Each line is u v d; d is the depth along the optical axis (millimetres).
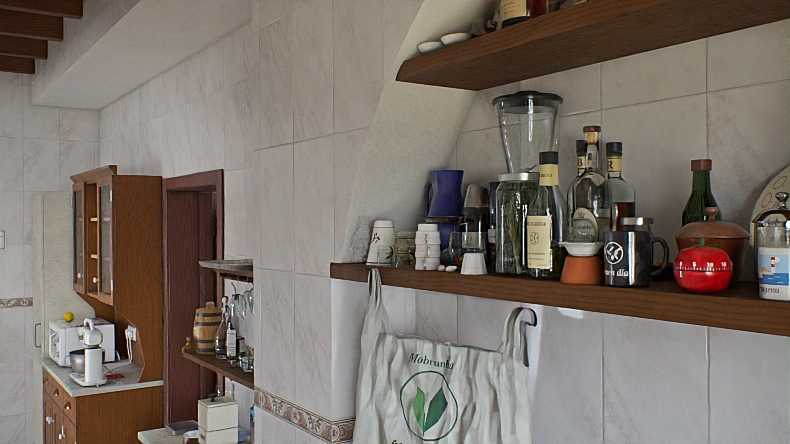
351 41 1929
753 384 1318
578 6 1308
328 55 2034
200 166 3785
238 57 3344
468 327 1987
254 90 2467
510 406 1519
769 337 1293
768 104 1292
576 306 1285
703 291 1100
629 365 1545
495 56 1538
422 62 1702
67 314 4981
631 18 1254
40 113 5517
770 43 1288
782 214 1070
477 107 1949
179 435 3204
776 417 1284
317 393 2103
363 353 1803
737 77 1340
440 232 1883
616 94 1568
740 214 1337
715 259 1088
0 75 5367
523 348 1553
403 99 1853
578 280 1296
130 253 4231
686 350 1431
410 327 2184
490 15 1773
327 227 2046
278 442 2327
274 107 2334
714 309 1063
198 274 4343
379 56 1816
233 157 3403
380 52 1812
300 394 2194
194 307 4329
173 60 4009
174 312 4262
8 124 5396
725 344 1363
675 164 1449
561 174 1701
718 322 1059
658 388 1485
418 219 2086
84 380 4180
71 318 4980
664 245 1240
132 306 4237
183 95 4008
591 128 1445
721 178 1367
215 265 2819
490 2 1738
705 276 1087
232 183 3416
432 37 1754
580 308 1277
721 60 1366
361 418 1771
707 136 1391
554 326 1723
